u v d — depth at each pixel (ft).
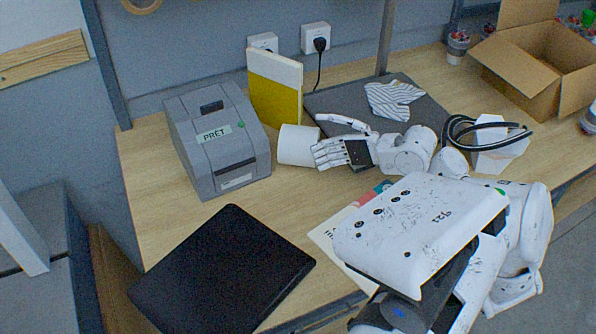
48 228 3.546
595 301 5.641
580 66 4.598
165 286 2.726
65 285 3.139
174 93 4.182
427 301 0.944
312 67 4.756
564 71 4.857
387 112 3.840
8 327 2.813
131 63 3.632
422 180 1.192
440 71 4.822
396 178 3.587
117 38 3.408
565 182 3.558
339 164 3.343
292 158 3.491
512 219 1.502
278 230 3.199
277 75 3.561
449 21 5.040
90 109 3.847
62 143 3.935
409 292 0.905
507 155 3.349
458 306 1.556
